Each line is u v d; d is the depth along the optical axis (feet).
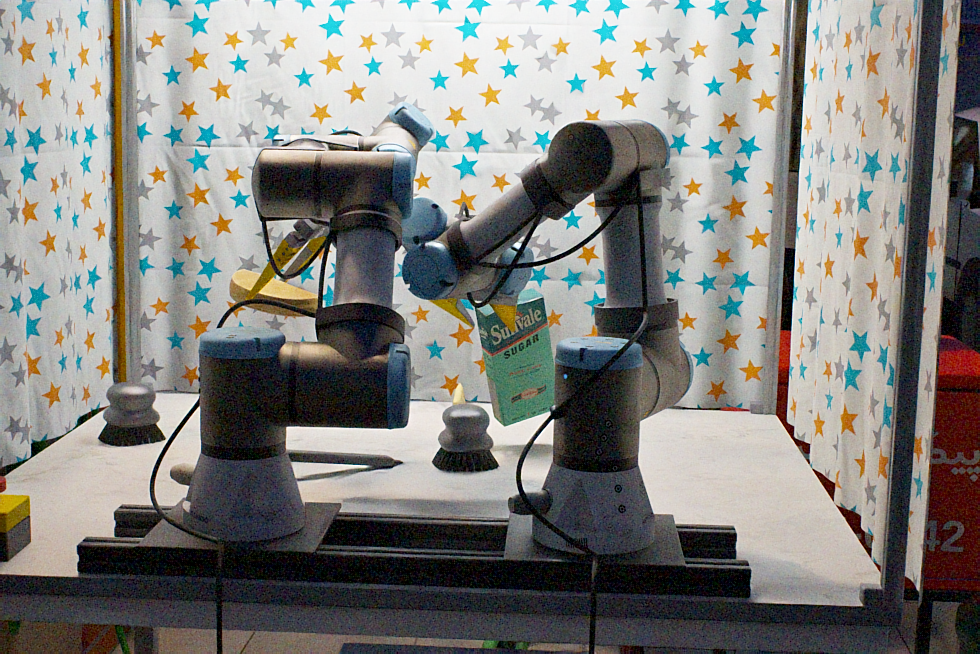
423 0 7.415
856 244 5.683
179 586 4.780
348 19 7.461
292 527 4.933
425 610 4.784
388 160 5.214
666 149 5.185
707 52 7.382
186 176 7.622
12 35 6.041
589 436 4.778
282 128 7.552
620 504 4.793
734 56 7.387
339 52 7.482
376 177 5.183
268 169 5.186
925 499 4.766
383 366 4.832
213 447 4.870
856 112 5.948
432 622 4.790
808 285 6.880
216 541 4.688
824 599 4.731
